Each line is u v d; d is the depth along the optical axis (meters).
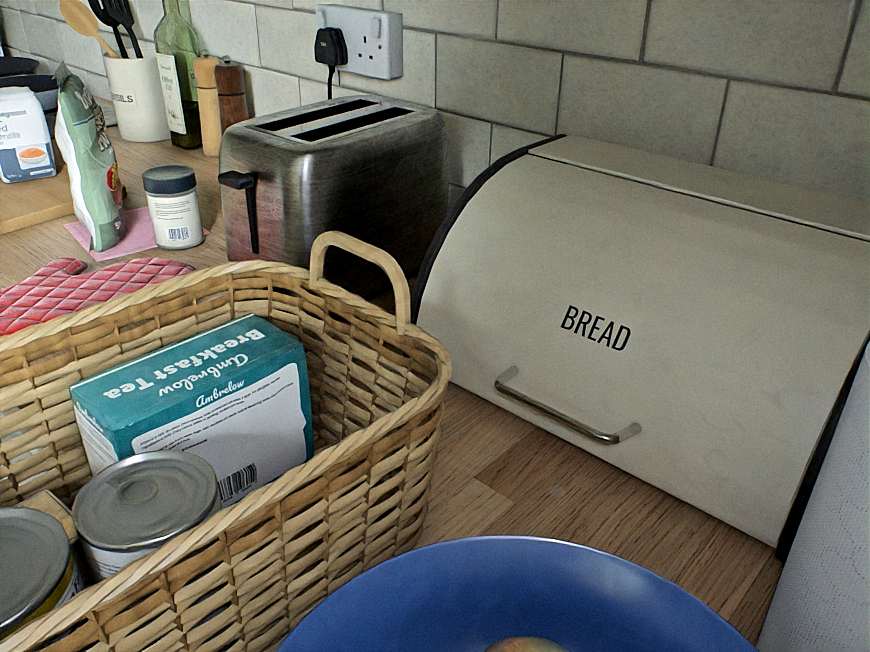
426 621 0.413
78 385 0.486
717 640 0.368
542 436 0.635
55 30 1.707
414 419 0.436
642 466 0.575
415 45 0.996
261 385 0.519
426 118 0.825
